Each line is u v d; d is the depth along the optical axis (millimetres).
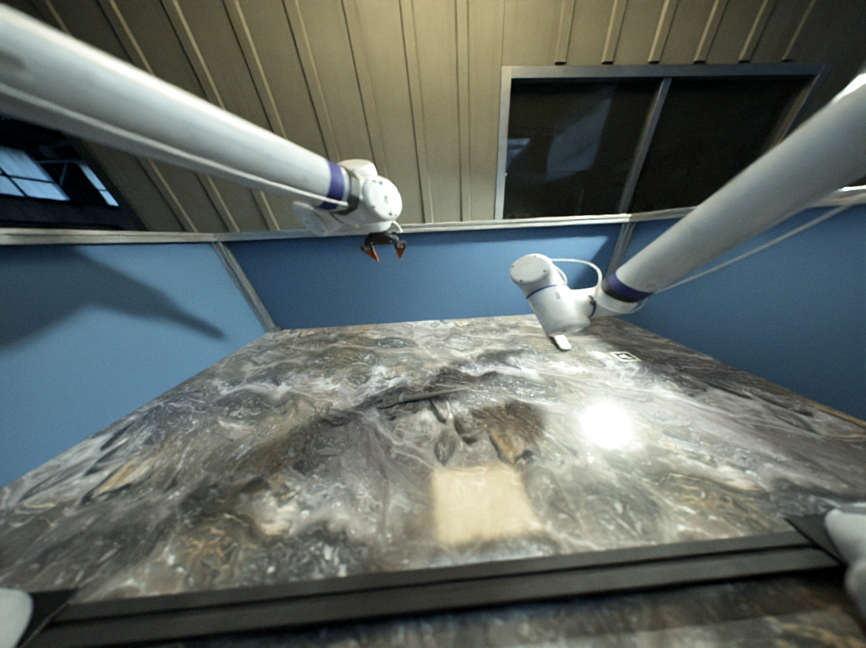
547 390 692
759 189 290
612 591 293
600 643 264
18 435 501
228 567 342
